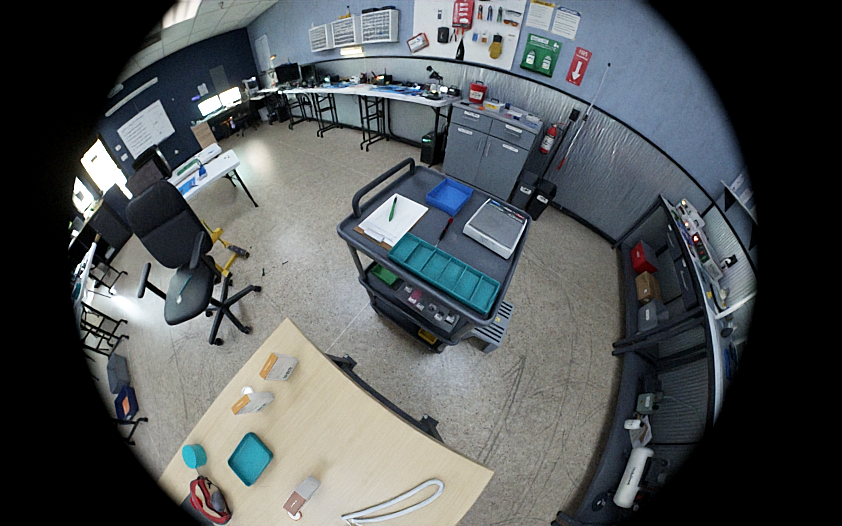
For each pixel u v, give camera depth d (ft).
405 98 5.496
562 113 4.515
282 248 5.180
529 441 2.680
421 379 3.517
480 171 6.242
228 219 5.833
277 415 1.194
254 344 3.569
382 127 9.259
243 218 5.868
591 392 3.114
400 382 3.466
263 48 8.289
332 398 1.360
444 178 2.599
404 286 2.931
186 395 2.406
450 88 5.706
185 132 8.436
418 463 1.089
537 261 5.321
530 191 5.673
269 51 8.333
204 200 6.577
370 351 3.793
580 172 5.388
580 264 5.332
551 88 4.155
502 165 5.608
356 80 7.246
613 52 2.241
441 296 1.551
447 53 5.062
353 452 1.110
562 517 1.291
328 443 1.129
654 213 4.110
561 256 5.482
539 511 1.621
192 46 4.645
